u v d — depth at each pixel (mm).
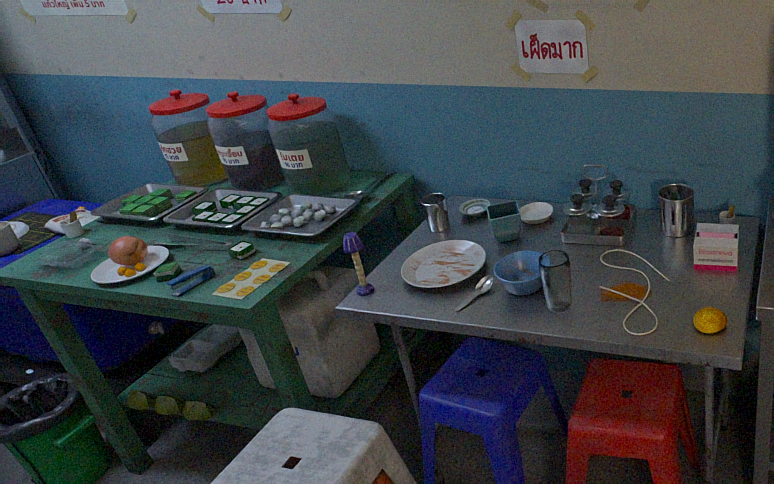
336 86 2031
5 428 1857
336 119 2092
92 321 2003
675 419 1590
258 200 1922
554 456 2045
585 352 2307
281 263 1651
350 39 1938
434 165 2082
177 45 2111
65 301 1724
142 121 2311
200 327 2351
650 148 1862
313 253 1690
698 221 1841
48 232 2108
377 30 1901
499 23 1795
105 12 2118
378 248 2318
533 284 1549
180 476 2058
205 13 2021
